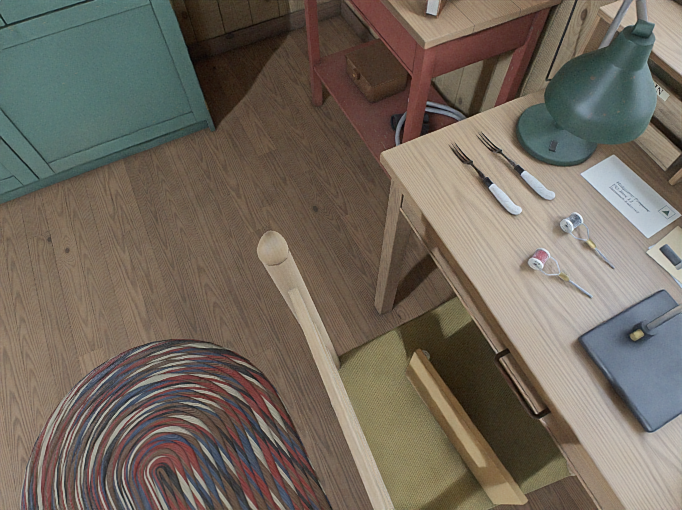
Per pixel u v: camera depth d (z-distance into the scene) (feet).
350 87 5.698
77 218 5.659
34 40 4.320
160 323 5.010
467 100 5.349
